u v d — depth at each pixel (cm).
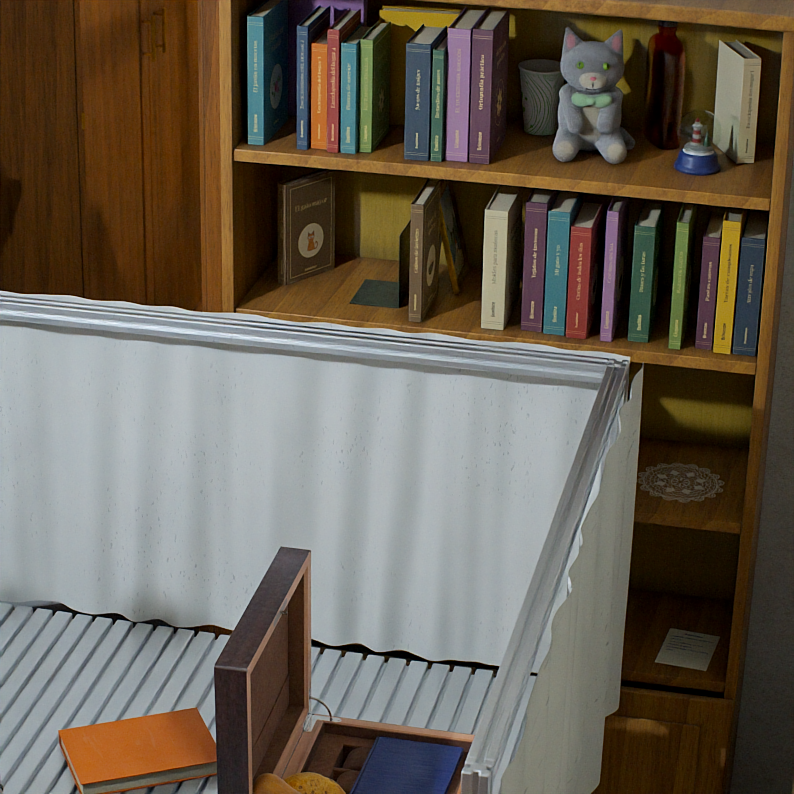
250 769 289.2
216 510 352.7
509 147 349.0
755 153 349.2
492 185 369.0
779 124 323.3
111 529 358.5
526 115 354.7
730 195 330.3
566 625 260.2
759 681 398.6
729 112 345.1
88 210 578.0
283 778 307.5
